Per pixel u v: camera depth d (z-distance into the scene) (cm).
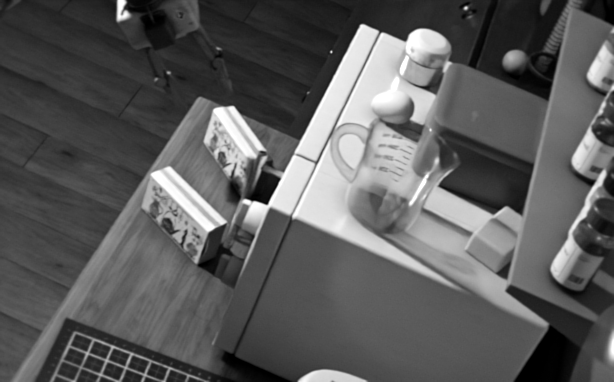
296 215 146.2
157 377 156.6
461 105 157.8
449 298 146.5
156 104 346.1
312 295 152.0
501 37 222.0
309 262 149.2
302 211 146.9
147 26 166.3
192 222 171.4
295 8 404.6
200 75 362.1
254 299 155.2
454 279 146.4
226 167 189.4
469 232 153.7
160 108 345.3
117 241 172.5
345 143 159.1
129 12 166.7
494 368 150.9
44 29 355.3
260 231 148.7
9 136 317.9
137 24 167.2
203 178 187.7
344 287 149.9
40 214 301.1
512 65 210.7
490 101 160.7
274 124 356.0
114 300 164.3
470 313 147.0
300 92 371.3
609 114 137.4
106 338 158.7
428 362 153.2
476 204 158.3
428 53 170.5
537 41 220.8
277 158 196.7
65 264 291.7
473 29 221.0
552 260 130.0
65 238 297.9
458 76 162.6
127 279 167.8
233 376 161.1
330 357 157.1
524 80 206.2
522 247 130.0
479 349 149.8
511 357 149.1
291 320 155.3
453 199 157.6
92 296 163.6
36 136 321.1
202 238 170.9
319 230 146.0
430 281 145.9
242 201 164.4
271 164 185.3
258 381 161.8
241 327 158.5
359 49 176.6
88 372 153.7
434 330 150.0
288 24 396.3
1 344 268.5
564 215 136.5
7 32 349.0
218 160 191.1
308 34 395.7
